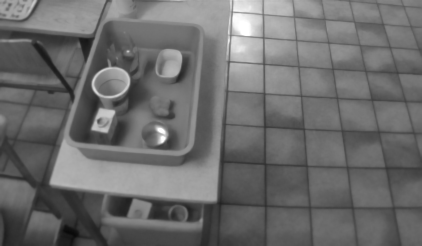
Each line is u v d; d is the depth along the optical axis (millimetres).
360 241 1651
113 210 1304
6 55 1341
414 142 2039
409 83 2328
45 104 1993
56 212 1373
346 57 2434
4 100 1975
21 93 2020
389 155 1974
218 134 1060
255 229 1660
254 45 2436
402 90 2288
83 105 992
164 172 967
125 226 1231
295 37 2515
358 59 2431
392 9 2797
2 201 1154
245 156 1911
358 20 2682
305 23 2613
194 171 977
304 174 1868
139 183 939
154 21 1185
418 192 1834
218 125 1079
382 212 1753
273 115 2094
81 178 929
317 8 2728
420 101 2238
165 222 1221
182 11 1380
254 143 1966
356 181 1860
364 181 1863
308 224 1694
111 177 941
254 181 1823
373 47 2515
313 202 1770
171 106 1103
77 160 961
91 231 1193
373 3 2826
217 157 1011
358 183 1853
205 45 1281
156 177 955
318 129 2056
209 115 1099
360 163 1931
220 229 1647
